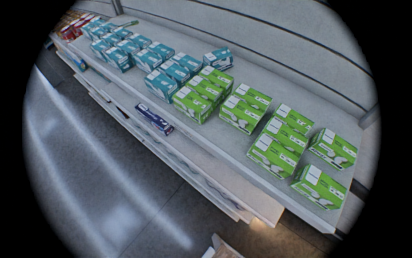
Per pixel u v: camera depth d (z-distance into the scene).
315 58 0.379
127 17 0.743
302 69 0.426
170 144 0.754
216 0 0.436
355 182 0.591
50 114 2.043
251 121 0.347
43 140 1.828
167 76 0.443
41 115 2.044
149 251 1.255
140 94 0.459
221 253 0.684
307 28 0.341
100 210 1.424
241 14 0.429
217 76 0.420
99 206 1.443
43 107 2.122
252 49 0.487
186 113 0.409
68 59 1.299
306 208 0.300
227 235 1.312
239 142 0.379
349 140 0.371
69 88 2.290
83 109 2.058
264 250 1.236
